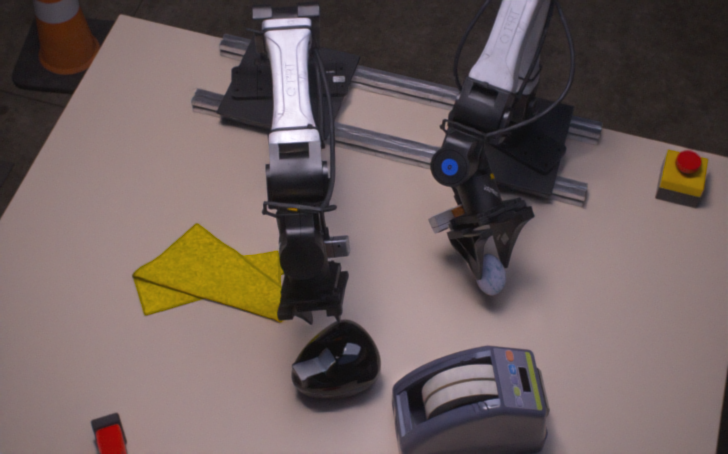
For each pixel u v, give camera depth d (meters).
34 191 1.907
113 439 1.594
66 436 1.666
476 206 1.671
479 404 1.552
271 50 1.528
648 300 1.812
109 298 1.796
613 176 1.947
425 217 1.893
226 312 1.786
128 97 2.024
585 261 1.850
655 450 1.671
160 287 1.806
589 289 1.821
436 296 1.809
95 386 1.711
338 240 1.630
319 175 1.474
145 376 1.722
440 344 1.761
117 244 1.852
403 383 1.644
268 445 1.664
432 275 1.830
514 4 1.607
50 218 1.878
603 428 1.689
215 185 1.921
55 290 1.802
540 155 1.910
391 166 1.950
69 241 1.854
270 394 1.709
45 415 1.684
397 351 1.753
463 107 1.647
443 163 1.606
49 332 1.761
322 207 1.461
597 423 1.693
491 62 1.627
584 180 1.941
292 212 1.476
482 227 1.884
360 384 1.661
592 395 1.718
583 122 1.972
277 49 1.527
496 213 1.647
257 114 1.961
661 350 1.763
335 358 1.647
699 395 1.721
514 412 1.552
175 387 1.713
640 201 1.919
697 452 1.670
